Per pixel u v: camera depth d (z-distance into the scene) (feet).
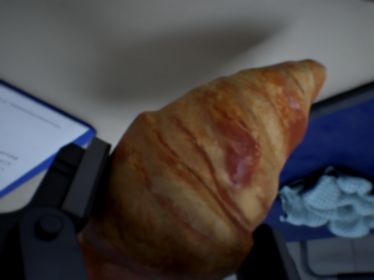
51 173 0.294
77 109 0.747
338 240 3.677
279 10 0.474
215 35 0.525
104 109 0.735
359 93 0.577
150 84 0.645
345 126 1.663
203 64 0.582
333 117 1.613
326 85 0.591
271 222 2.989
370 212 2.071
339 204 2.097
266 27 0.501
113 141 0.852
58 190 0.284
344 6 0.457
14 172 1.070
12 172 1.072
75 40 0.569
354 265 3.455
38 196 0.267
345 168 2.017
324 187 2.056
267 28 0.503
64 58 0.610
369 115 1.569
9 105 0.739
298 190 2.172
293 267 0.377
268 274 0.377
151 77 0.627
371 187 1.988
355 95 0.581
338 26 0.485
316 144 1.831
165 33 0.533
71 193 0.271
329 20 0.478
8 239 0.226
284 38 0.515
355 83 0.579
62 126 0.790
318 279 3.207
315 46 0.521
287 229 3.102
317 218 2.320
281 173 2.168
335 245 3.676
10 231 0.231
